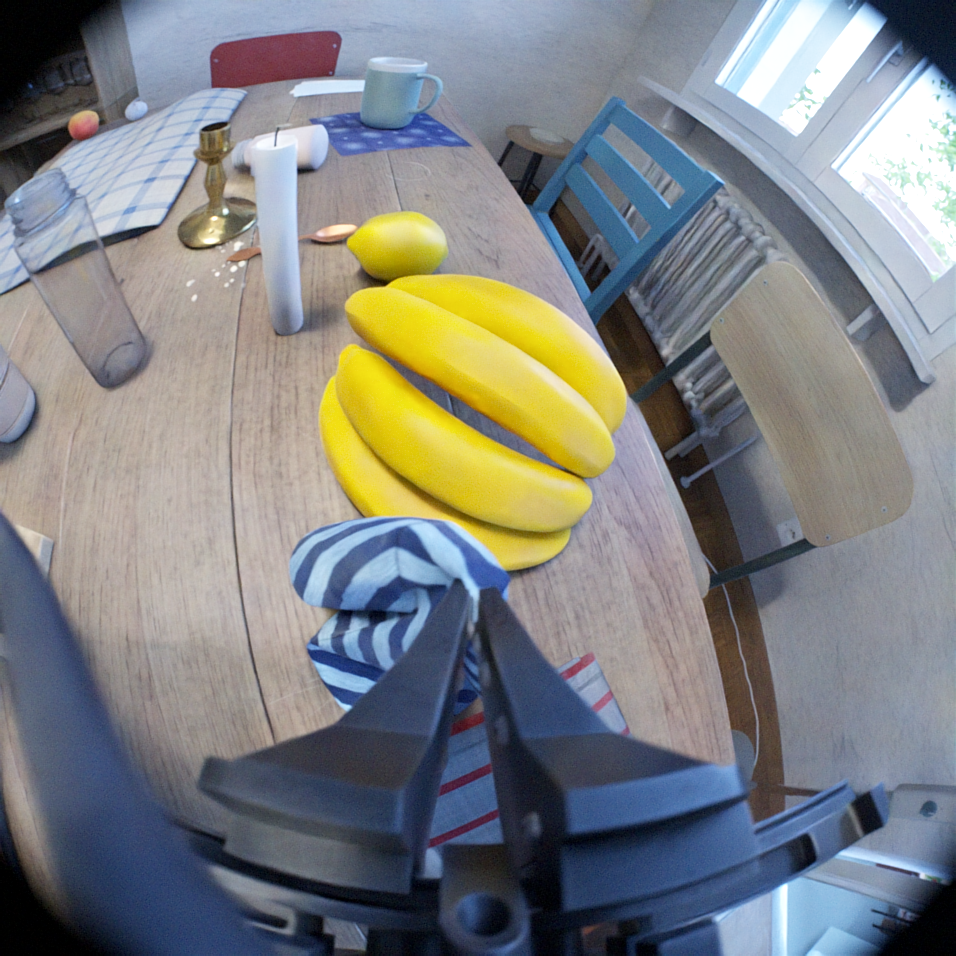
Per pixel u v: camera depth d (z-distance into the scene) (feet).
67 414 0.605
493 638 0.275
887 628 2.076
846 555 2.566
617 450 0.946
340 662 0.625
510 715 0.217
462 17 2.432
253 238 0.929
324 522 0.715
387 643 0.461
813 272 2.386
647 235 2.049
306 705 0.586
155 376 0.711
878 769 1.784
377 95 1.159
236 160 0.969
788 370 1.515
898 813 1.005
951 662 1.374
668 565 0.868
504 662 0.252
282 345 0.823
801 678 2.971
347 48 2.532
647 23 2.440
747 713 3.369
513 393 0.575
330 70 2.284
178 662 0.540
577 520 0.691
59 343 0.643
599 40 2.840
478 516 0.615
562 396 0.587
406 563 0.368
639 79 2.682
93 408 0.635
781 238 2.566
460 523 0.658
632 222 3.997
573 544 0.826
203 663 0.556
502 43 2.884
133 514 0.603
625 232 2.235
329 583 0.455
